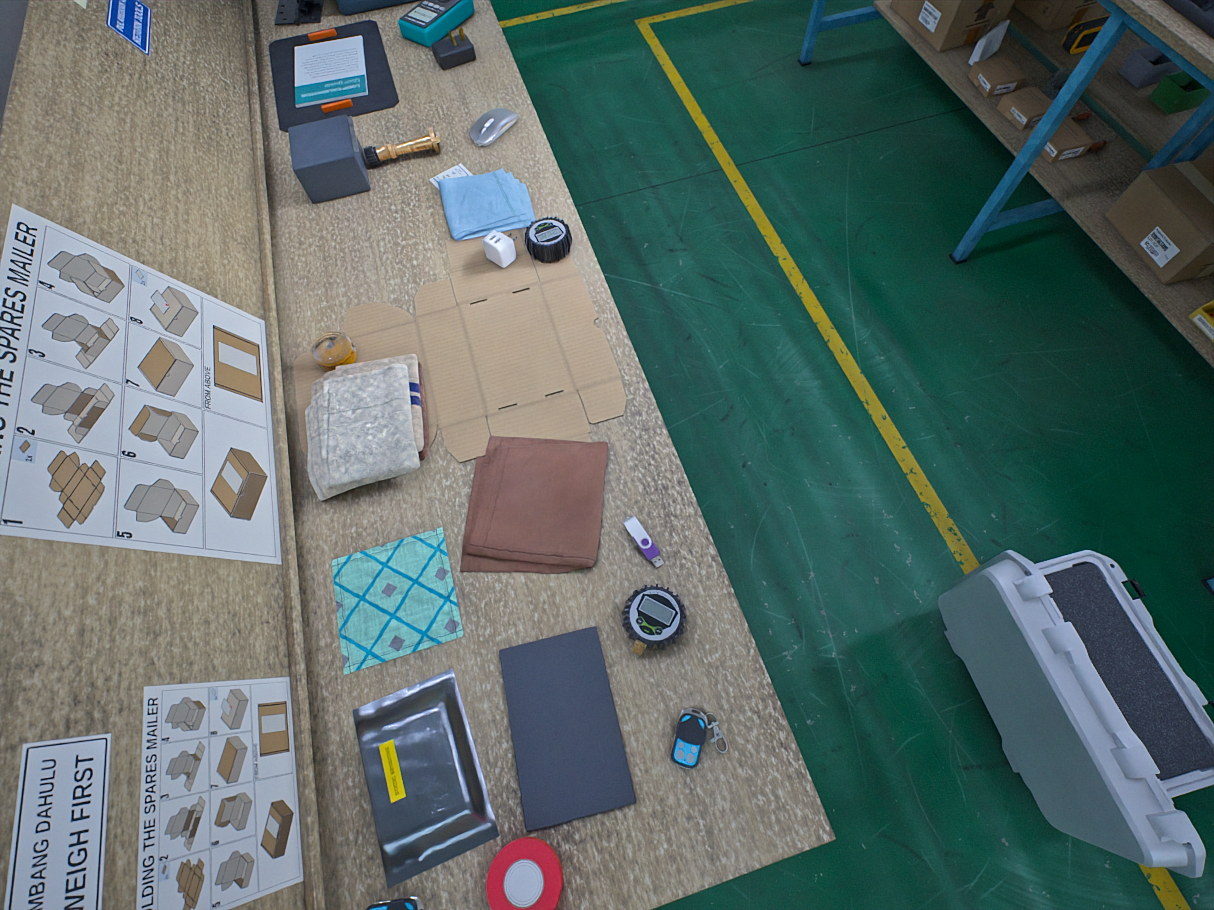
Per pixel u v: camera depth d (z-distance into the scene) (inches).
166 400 28.37
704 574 29.58
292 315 37.90
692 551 30.12
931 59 86.53
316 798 25.88
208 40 45.37
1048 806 43.05
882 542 62.23
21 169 27.60
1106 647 50.37
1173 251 65.07
